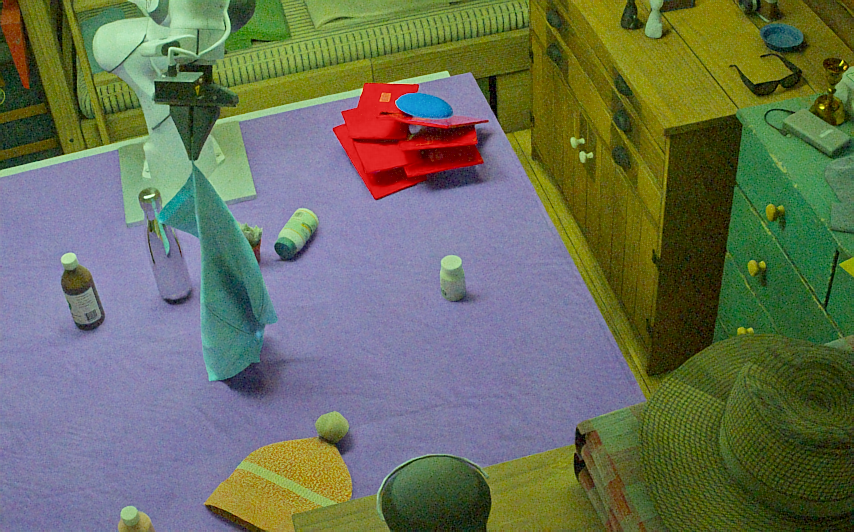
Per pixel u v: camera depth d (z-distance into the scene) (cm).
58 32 443.6
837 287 220.7
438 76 282.5
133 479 199.2
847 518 121.8
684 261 292.4
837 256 219.4
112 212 253.0
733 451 126.3
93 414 210.7
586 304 223.0
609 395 206.3
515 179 251.6
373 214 246.3
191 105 185.1
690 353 317.4
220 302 202.2
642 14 294.7
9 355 223.0
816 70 272.8
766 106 248.1
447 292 224.6
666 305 301.6
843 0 282.2
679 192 276.2
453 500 117.4
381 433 203.6
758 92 264.9
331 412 202.3
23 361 221.6
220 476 198.8
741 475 125.6
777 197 238.9
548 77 350.2
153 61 233.0
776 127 241.7
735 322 276.4
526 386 209.2
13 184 263.3
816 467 117.8
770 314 255.2
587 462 138.3
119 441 205.7
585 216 345.8
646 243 296.9
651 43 284.6
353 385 212.2
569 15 315.7
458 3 381.0
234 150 263.6
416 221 243.8
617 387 207.5
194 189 189.9
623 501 129.9
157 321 227.4
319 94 372.1
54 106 348.0
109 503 195.6
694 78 272.7
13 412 212.0
